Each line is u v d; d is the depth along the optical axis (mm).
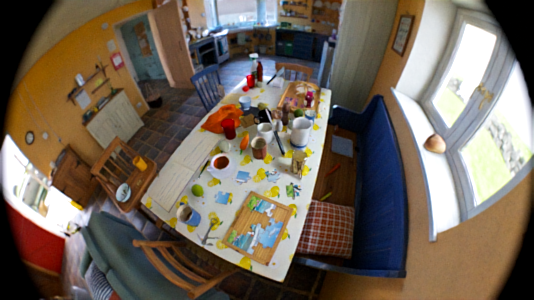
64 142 847
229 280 1015
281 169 779
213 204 667
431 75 536
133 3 917
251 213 643
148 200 657
